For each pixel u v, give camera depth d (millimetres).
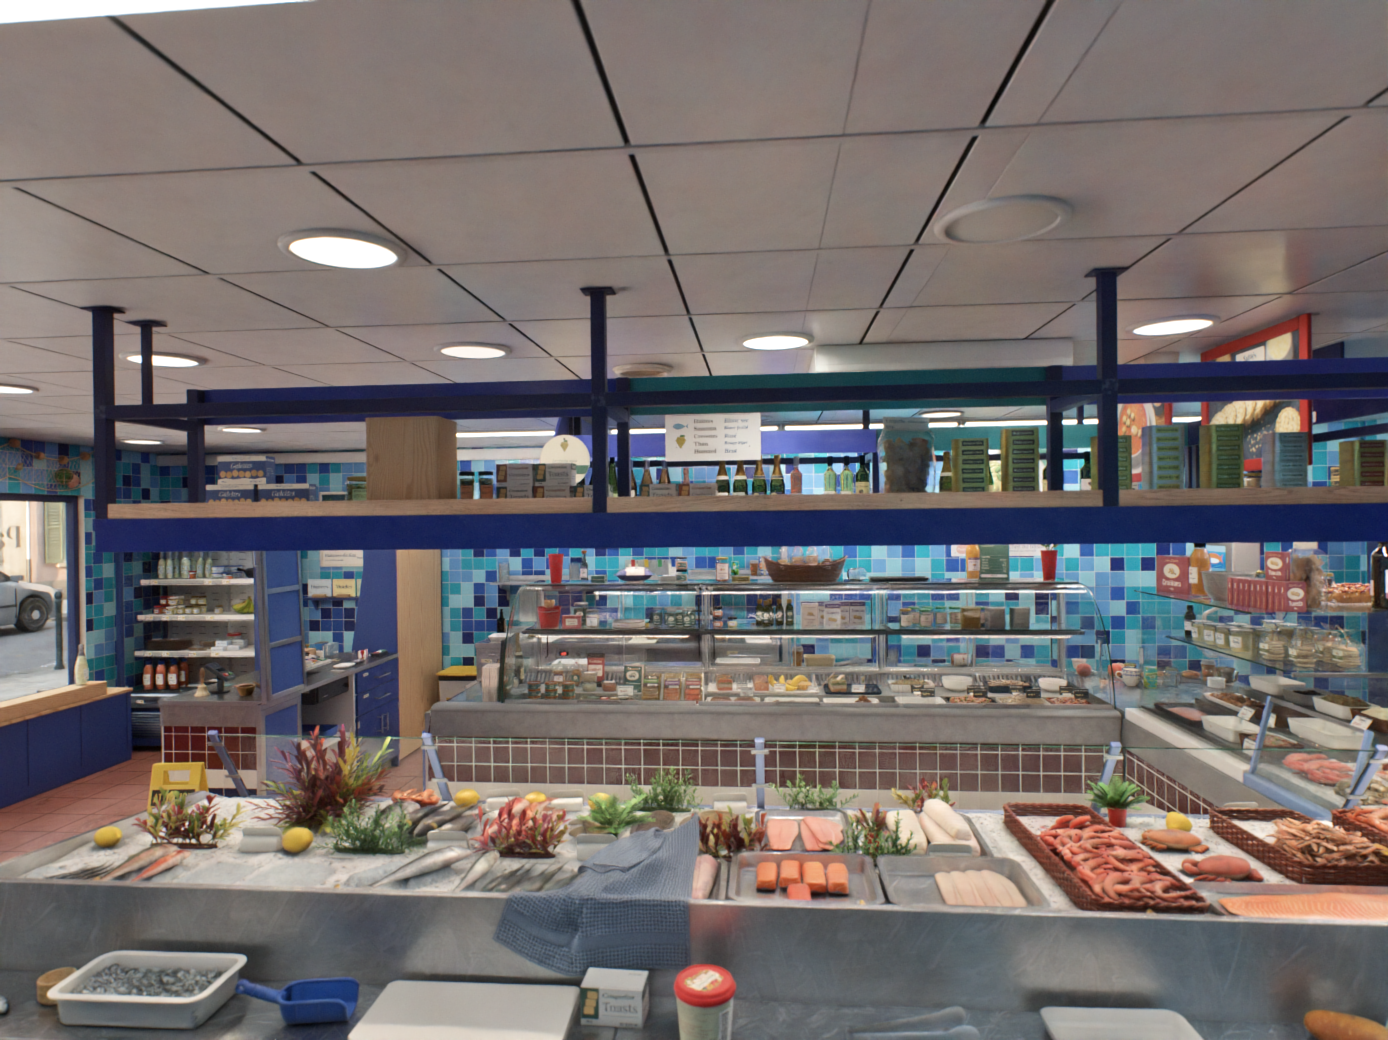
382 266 2082
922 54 1175
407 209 1732
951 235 1907
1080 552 6157
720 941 1679
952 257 2096
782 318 2713
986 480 2542
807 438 4495
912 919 1643
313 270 2138
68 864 2047
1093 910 1691
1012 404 2659
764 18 1085
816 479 6336
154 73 1200
